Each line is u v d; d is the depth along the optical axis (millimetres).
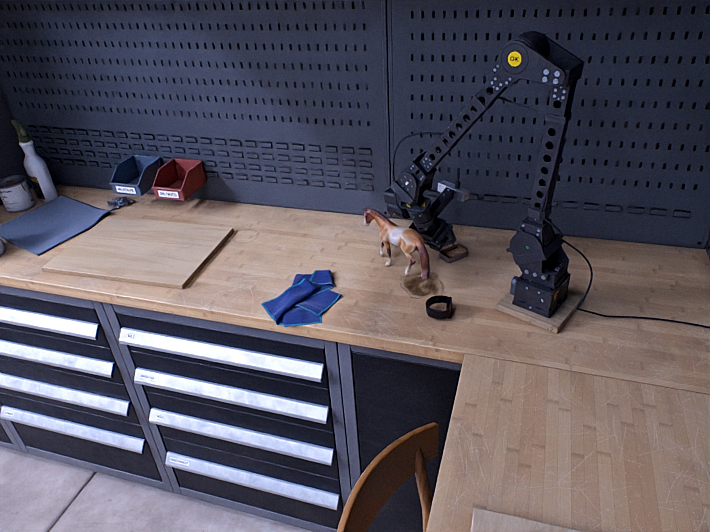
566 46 1304
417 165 1321
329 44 1472
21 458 2230
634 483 923
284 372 1398
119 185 1783
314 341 1344
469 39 1360
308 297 1392
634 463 953
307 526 1822
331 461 1546
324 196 1735
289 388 1471
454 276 1433
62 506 2039
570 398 1078
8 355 1763
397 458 1168
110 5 1610
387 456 1131
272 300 1395
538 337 1224
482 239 1572
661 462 952
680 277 1371
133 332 1533
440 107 1471
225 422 1649
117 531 1943
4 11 1733
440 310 1277
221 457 1760
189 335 1481
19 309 1658
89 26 1668
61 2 1654
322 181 1802
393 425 1422
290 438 1591
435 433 1224
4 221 1849
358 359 1332
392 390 1353
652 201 1435
